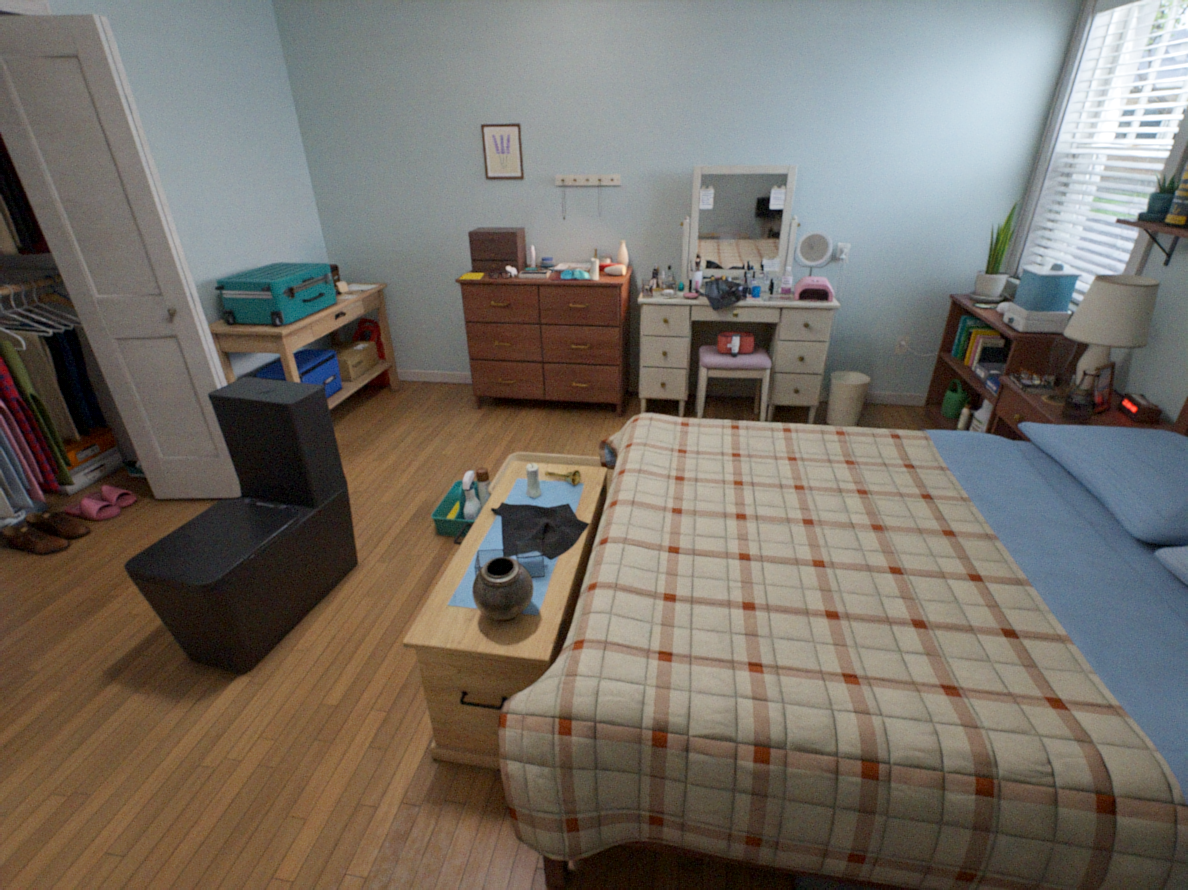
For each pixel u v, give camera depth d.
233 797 1.610
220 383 2.700
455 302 4.056
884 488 1.866
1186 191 1.974
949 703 1.147
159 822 1.554
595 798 1.159
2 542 2.670
